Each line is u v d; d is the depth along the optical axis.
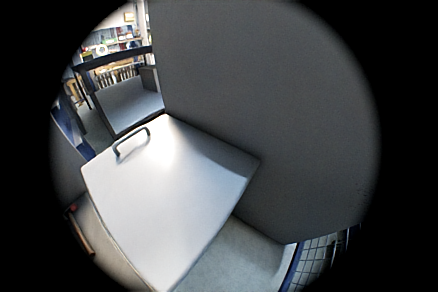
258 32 0.145
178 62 0.263
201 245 0.161
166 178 0.241
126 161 0.265
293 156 0.233
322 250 0.473
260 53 0.163
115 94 1.352
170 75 0.304
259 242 0.549
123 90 1.441
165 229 0.174
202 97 0.288
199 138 0.331
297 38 0.122
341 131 0.151
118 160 0.266
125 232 0.161
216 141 0.324
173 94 0.344
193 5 0.160
